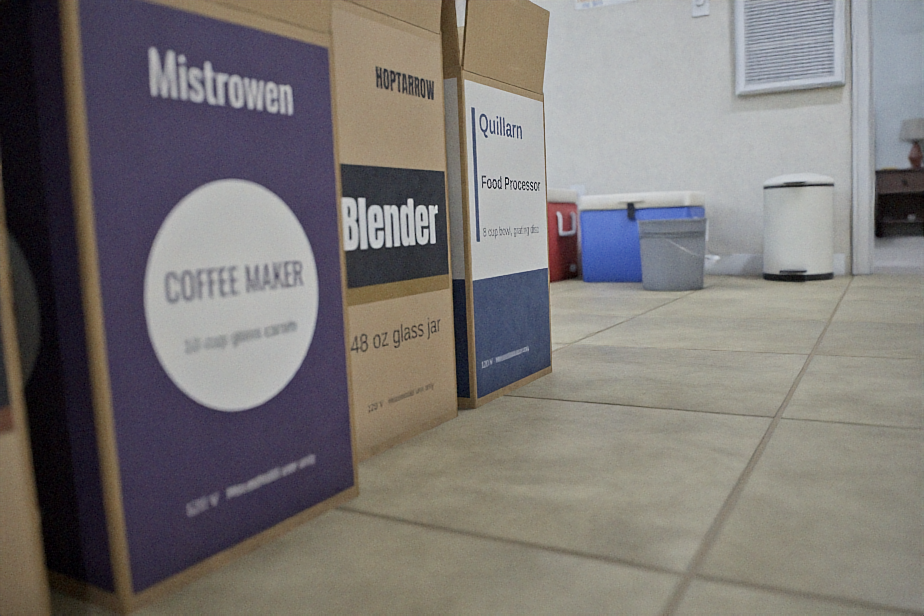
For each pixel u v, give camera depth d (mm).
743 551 546
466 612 479
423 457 811
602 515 629
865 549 536
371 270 812
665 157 3159
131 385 487
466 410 1010
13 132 483
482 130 1017
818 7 2757
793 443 797
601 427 898
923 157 6408
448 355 955
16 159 484
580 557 556
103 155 465
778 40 2866
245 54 566
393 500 685
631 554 552
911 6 6496
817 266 2648
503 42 1051
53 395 494
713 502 644
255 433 585
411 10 862
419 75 883
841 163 2822
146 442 498
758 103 2946
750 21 2884
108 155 468
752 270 3028
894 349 1299
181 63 515
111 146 470
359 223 792
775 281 2703
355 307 789
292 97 612
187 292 525
